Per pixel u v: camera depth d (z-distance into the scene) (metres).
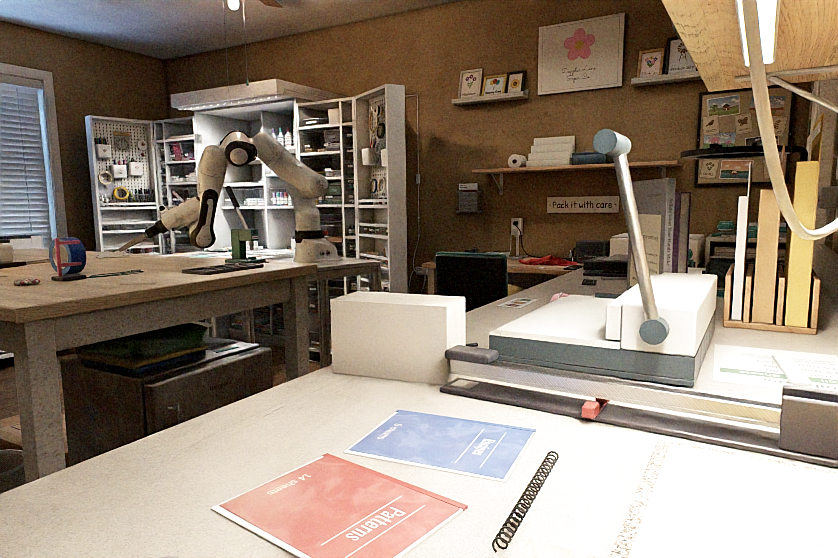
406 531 0.370
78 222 4.818
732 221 3.162
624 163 0.630
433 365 0.668
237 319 4.890
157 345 1.877
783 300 0.909
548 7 3.612
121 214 4.739
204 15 4.156
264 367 2.031
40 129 4.582
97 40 4.776
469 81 3.900
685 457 0.447
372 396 0.632
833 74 0.801
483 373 0.623
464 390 0.630
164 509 0.405
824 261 1.389
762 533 0.346
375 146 3.650
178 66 5.335
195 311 1.738
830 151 2.450
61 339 1.410
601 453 0.484
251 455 0.489
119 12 4.088
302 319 2.118
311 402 0.616
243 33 4.595
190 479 0.448
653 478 0.415
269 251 4.277
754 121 3.133
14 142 4.430
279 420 0.566
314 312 4.233
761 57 0.180
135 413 1.720
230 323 4.884
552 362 0.715
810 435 0.463
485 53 3.850
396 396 0.631
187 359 1.900
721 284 1.371
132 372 1.758
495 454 0.481
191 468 0.467
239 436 0.529
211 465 0.471
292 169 2.459
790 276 0.904
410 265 4.333
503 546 0.356
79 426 1.880
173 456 0.489
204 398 1.816
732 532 0.347
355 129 3.747
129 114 5.149
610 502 0.406
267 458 0.482
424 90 4.107
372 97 3.670
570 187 3.670
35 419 1.351
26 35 4.423
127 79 5.118
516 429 0.533
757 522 0.358
